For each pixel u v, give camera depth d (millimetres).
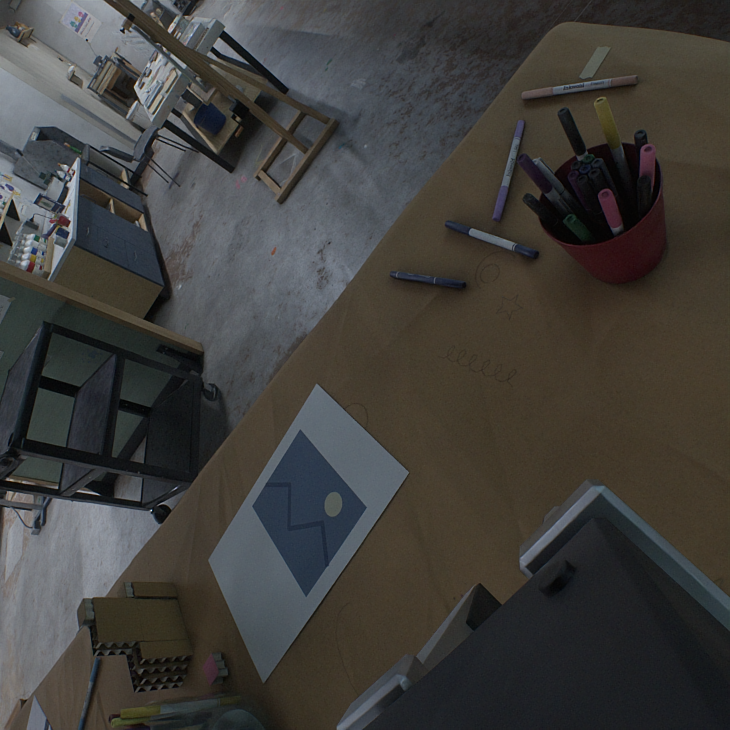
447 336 702
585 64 687
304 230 2821
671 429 462
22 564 4521
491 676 57
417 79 2550
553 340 585
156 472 2267
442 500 617
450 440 640
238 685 753
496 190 730
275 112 3778
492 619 77
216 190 4078
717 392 444
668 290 507
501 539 546
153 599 912
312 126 3227
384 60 2870
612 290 553
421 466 658
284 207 3095
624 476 479
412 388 715
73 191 4180
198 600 901
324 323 917
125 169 6025
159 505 2753
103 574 3173
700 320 475
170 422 2771
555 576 63
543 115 713
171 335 3055
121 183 5864
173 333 3097
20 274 2417
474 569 556
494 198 727
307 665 673
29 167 4943
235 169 3940
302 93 3544
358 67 3071
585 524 82
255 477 905
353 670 619
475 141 798
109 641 774
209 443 2758
